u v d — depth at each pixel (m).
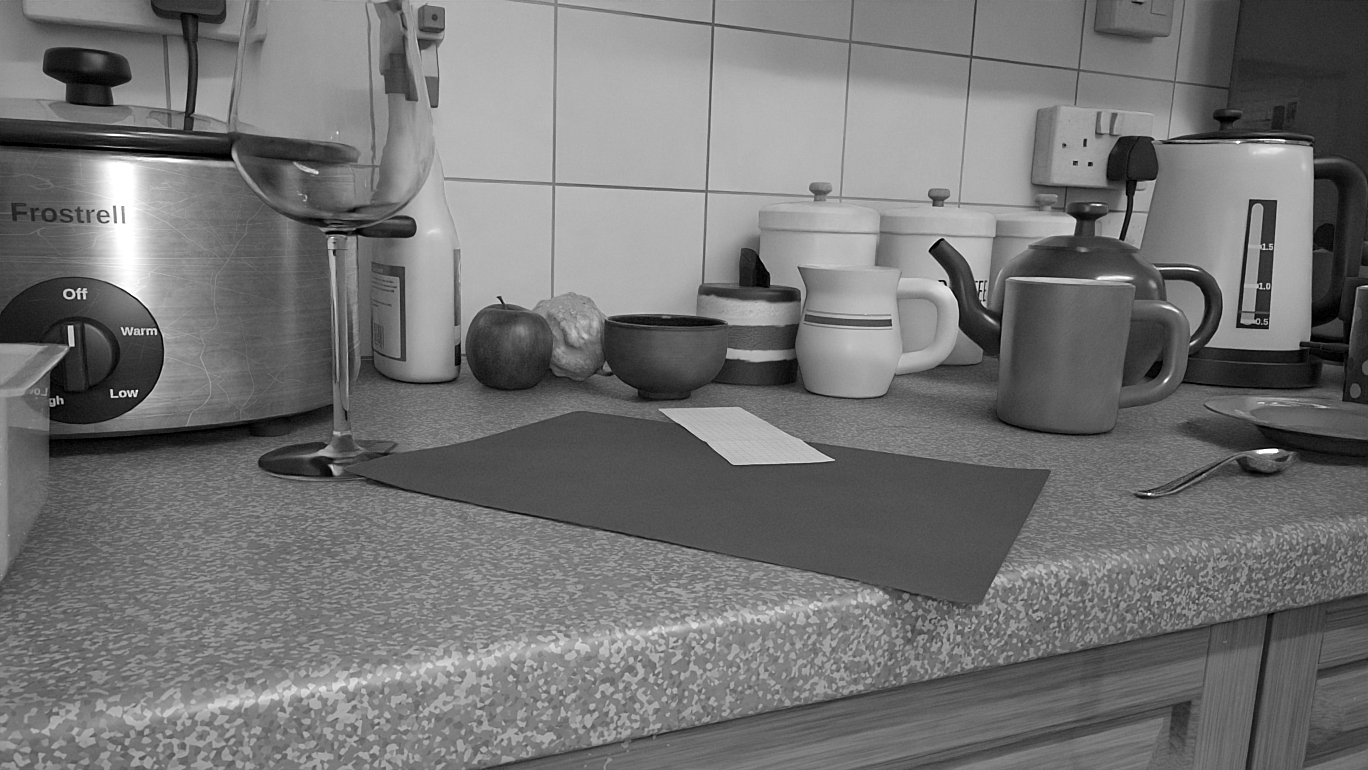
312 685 0.277
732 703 0.335
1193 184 0.878
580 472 0.497
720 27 0.925
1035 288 0.627
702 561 0.377
